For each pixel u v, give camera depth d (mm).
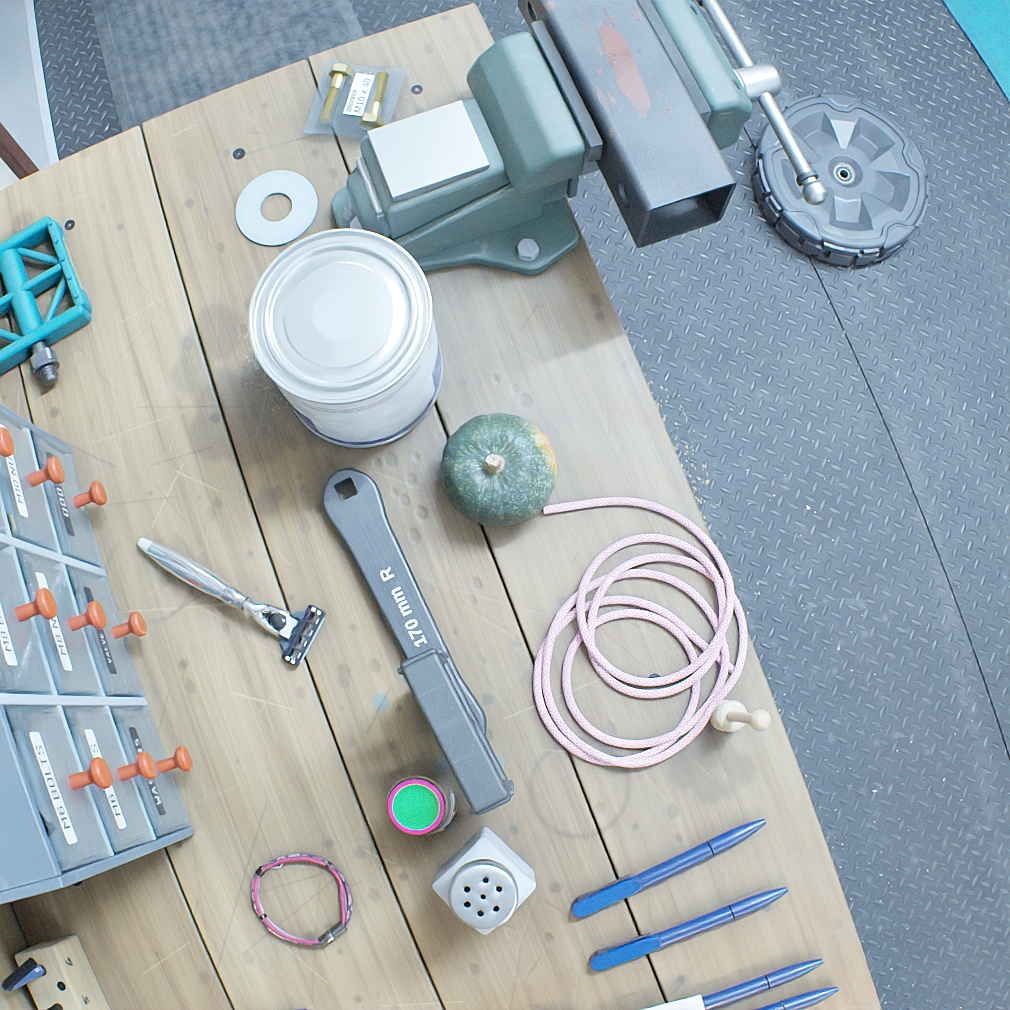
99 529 732
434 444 742
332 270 642
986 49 1788
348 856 695
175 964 681
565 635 720
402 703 713
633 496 736
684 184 631
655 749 702
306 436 744
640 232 660
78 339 756
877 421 1670
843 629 1614
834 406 1674
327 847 696
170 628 721
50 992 629
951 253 1721
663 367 1684
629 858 695
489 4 1801
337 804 701
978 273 1715
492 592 725
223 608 723
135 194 776
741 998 668
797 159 725
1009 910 1532
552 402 747
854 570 1630
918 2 1814
